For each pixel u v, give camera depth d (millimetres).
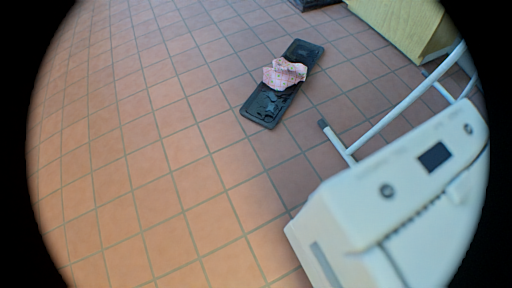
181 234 618
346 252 211
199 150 747
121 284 552
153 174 712
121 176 713
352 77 878
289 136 757
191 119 811
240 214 639
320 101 824
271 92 841
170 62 973
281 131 769
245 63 942
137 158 743
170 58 987
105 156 753
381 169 197
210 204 657
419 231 169
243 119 801
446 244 161
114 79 947
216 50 994
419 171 194
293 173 692
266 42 1005
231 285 550
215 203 658
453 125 216
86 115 854
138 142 774
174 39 1059
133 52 1034
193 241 608
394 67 903
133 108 854
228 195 668
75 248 598
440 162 196
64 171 731
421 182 189
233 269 569
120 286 550
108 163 739
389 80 866
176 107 843
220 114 816
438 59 931
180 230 624
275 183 679
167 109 840
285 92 823
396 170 196
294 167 702
